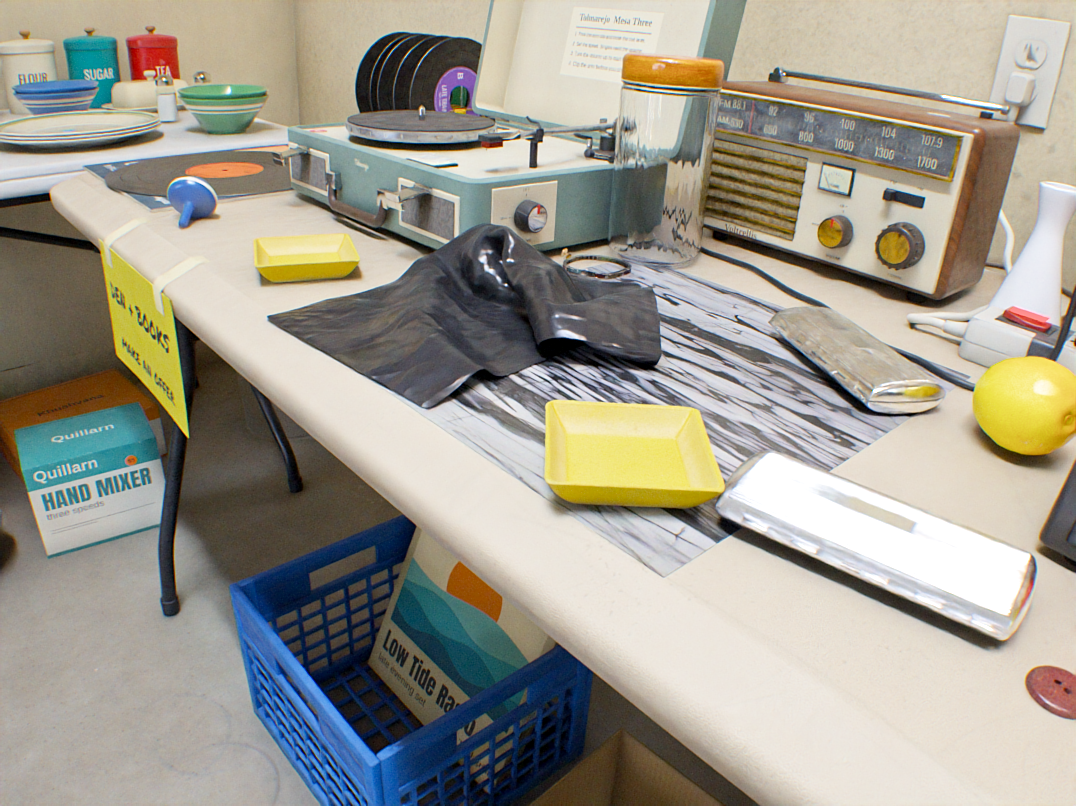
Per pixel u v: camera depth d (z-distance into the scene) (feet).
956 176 2.080
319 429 1.593
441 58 3.590
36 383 6.179
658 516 1.252
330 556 3.669
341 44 6.027
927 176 2.123
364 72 3.884
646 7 2.917
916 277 2.250
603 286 2.164
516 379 1.668
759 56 3.465
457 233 2.247
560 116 3.285
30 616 4.174
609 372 1.727
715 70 2.189
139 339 2.541
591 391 1.638
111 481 4.674
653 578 1.121
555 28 3.260
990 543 1.107
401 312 1.843
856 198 2.321
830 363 1.722
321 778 3.260
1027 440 1.415
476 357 1.713
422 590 3.836
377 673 3.994
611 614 1.095
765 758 0.903
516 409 1.547
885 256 2.239
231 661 4.033
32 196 3.513
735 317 2.088
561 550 1.196
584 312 1.739
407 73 3.660
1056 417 1.374
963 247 2.203
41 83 4.554
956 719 0.902
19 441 4.582
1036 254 1.979
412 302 1.880
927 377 1.630
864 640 1.022
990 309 1.965
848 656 0.994
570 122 3.248
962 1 2.759
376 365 1.654
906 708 0.917
